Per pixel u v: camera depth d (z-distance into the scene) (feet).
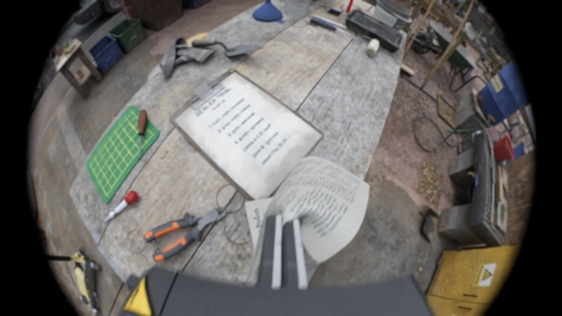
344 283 3.362
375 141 1.474
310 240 0.368
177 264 1.009
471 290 1.808
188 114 1.382
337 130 1.468
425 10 9.986
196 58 1.553
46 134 3.558
